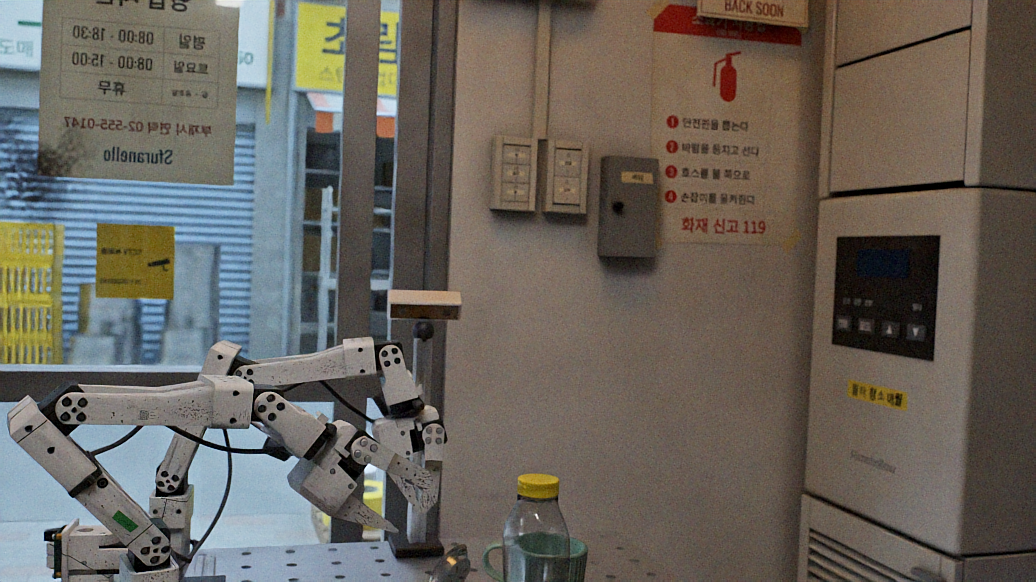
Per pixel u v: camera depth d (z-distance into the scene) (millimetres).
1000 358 1352
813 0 1732
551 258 1614
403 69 1598
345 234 1544
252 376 863
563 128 1609
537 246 1606
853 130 1616
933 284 1406
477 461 1593
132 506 649
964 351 1344
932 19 1430
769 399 1743
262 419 694
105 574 857
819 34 1738
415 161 1611
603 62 1624
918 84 1458
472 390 1585
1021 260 1355
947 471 1368
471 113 1564
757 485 1744
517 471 1614
